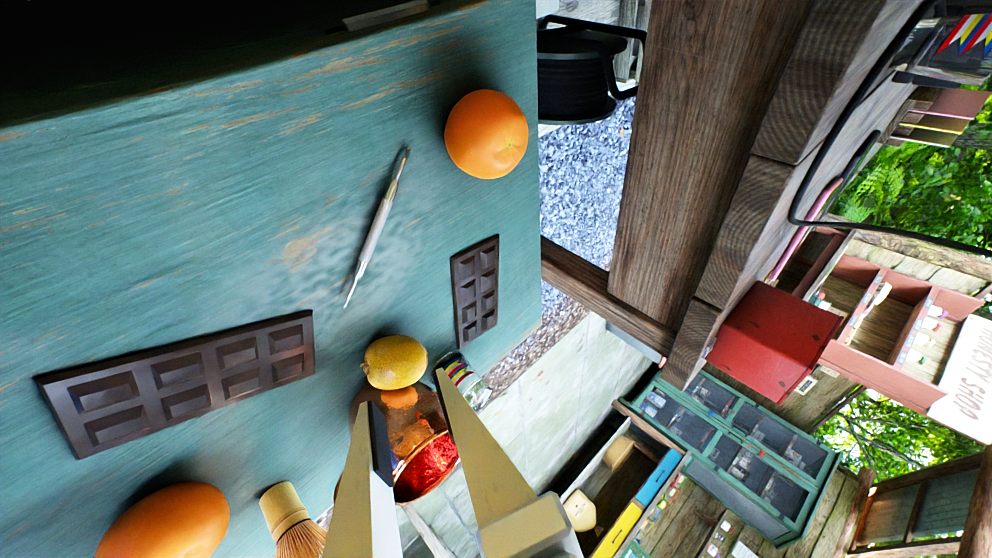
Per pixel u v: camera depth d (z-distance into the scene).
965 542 2.585
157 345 0.231
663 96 0.367
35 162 0.167
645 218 0.461
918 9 0.305
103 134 0.176
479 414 2.024
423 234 0.334
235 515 0.341
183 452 0.277
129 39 0.273
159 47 0.253
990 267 2.464
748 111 0.323
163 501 0.259
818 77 0.258
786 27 0.279
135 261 0.205
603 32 0.701
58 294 0.192
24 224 0.174
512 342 0.546
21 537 0.236
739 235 0.360
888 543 10.699
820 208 0.525
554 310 2.051
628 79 1.055
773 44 0.289
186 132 0.193
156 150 0.189
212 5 0.353
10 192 0.167
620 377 3.876
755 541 3.731
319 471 0.390
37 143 0.165
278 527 0.328
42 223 0.177
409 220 0.316
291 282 0.270
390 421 0.328
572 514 3.623
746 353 0.461
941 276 2.644
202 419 0.274
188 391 0.251
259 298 0.260
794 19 0.274
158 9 0.352
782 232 0.442
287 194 0.240
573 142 1.456
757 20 0.288
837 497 3.939
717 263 0.393
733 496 3.732
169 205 0.203
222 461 0.303
